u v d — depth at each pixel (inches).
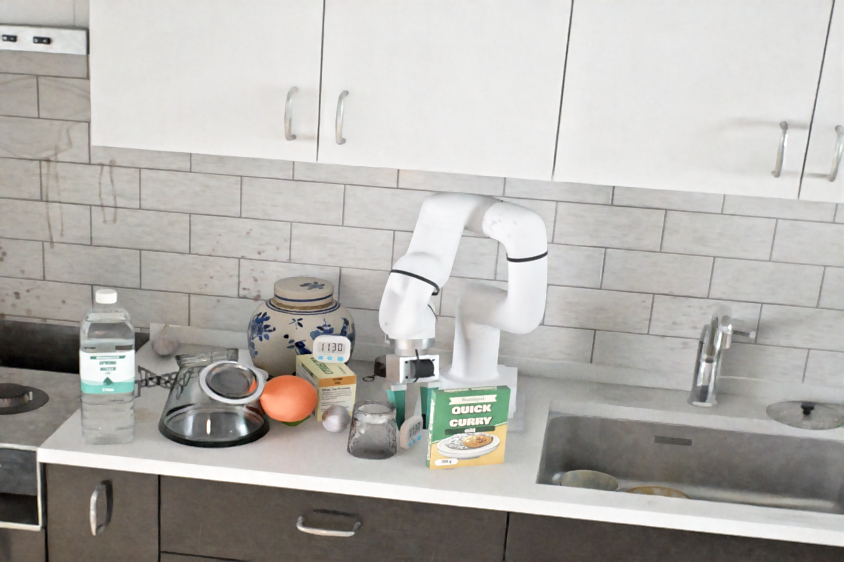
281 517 97.49
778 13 89.65
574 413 110.48
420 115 95.49
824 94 91.12
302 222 113.03
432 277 96.62
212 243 114.84
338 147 97.16
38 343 120.45
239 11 94.61
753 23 90.10
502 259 111.76
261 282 115.50
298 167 111.34
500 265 111.97
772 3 89.47
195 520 98.59
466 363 104.67
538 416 106.96
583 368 113.99
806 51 90.27
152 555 100.21
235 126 97.67
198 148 98.66
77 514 99.83
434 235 97.44
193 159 112.36
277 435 101.28
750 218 107.64
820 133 92.08
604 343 113.17
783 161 91.48
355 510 96.43
